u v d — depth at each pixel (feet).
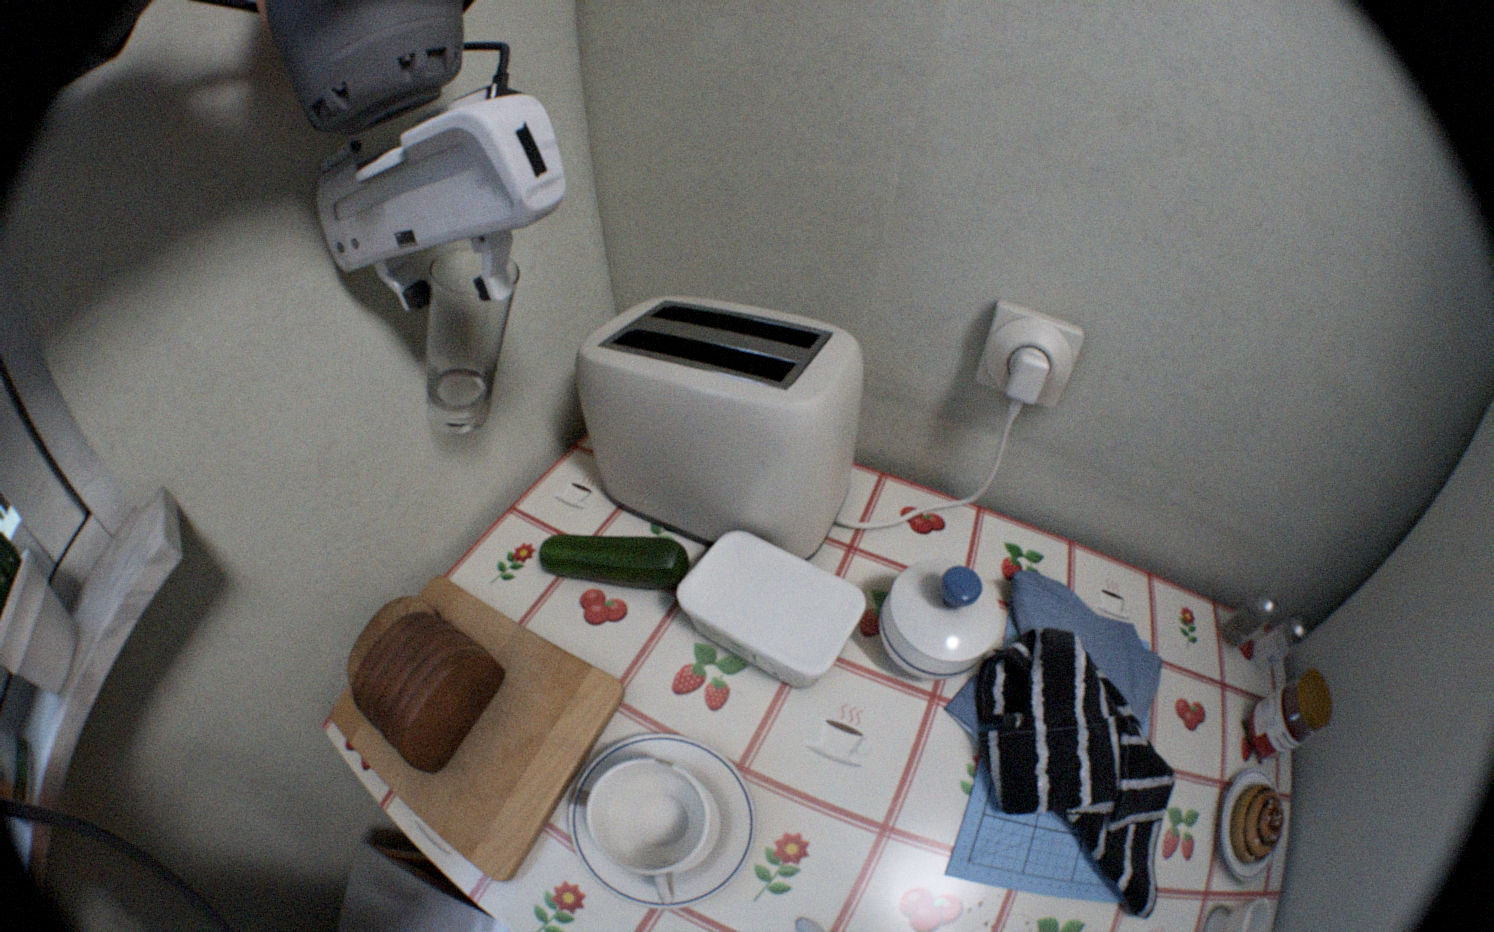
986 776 0.967
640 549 1.297
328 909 0.968
